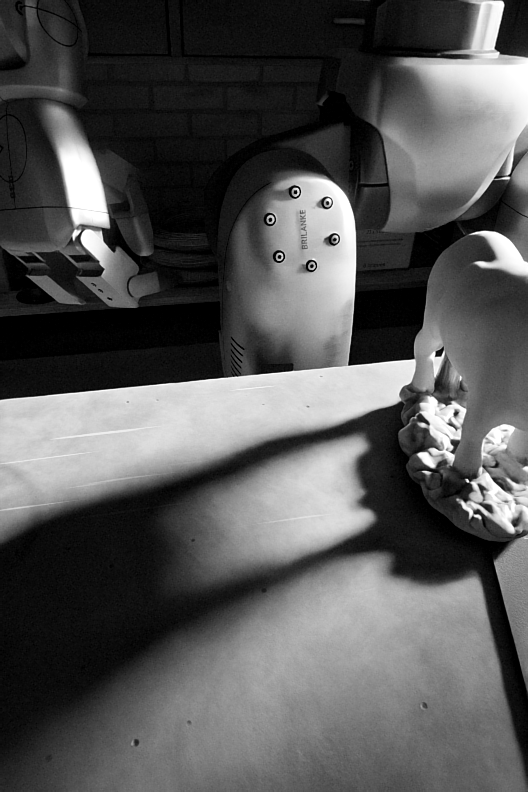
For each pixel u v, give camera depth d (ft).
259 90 5.482
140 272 1.238
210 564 0.574
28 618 0.518
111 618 0.520
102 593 0.542
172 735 0.438
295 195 1.110
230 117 5.571
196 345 5.063
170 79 5.264
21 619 0.517
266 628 0.516
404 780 0.417
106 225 1.085
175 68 5.221
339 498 0.657
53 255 1.210
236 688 0.470
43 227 1.039
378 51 1.169
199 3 3.396
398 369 0.899
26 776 0.412
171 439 0.738
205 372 4.693
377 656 0.497
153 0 3.338
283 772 0.419
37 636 0.503
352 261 1.218
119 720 0.446
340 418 0.786
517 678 0.484
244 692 0.467
